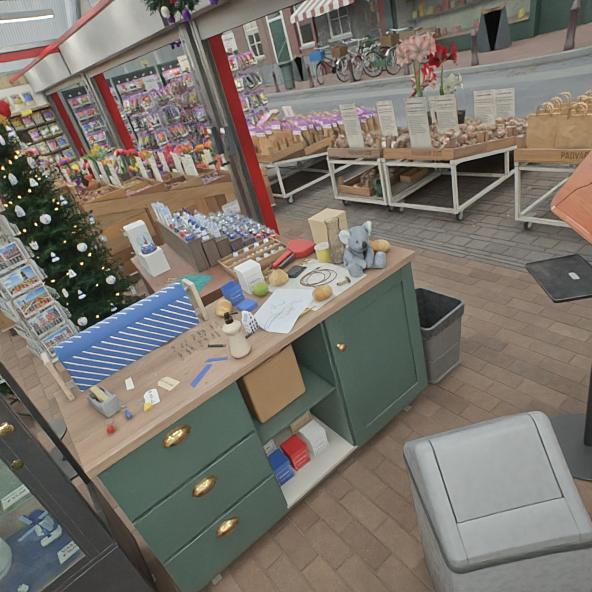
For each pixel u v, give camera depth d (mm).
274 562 1834
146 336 1697
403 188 4679
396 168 5044
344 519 1913
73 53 5141
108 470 1338
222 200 5084
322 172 6579
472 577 1104
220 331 1746
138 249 3055
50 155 8444
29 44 5298
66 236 2842
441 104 4081
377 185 4580
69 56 5320
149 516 1473
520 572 1113
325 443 2109
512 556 1071
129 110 6853
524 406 2172
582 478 1802
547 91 7218
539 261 1630
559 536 1057
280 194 5668
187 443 1484
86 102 8381
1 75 7805
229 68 3434
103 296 3234
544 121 3120
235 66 7264
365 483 2034
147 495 1446
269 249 2802
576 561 1107
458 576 1100
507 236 3607
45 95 8220
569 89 6956
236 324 1510
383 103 4559
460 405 2275
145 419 1409
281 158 5408
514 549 1064
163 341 1743
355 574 1713
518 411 2156
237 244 2916
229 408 1550
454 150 3677
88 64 4916
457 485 1095
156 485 1456
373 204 4973
